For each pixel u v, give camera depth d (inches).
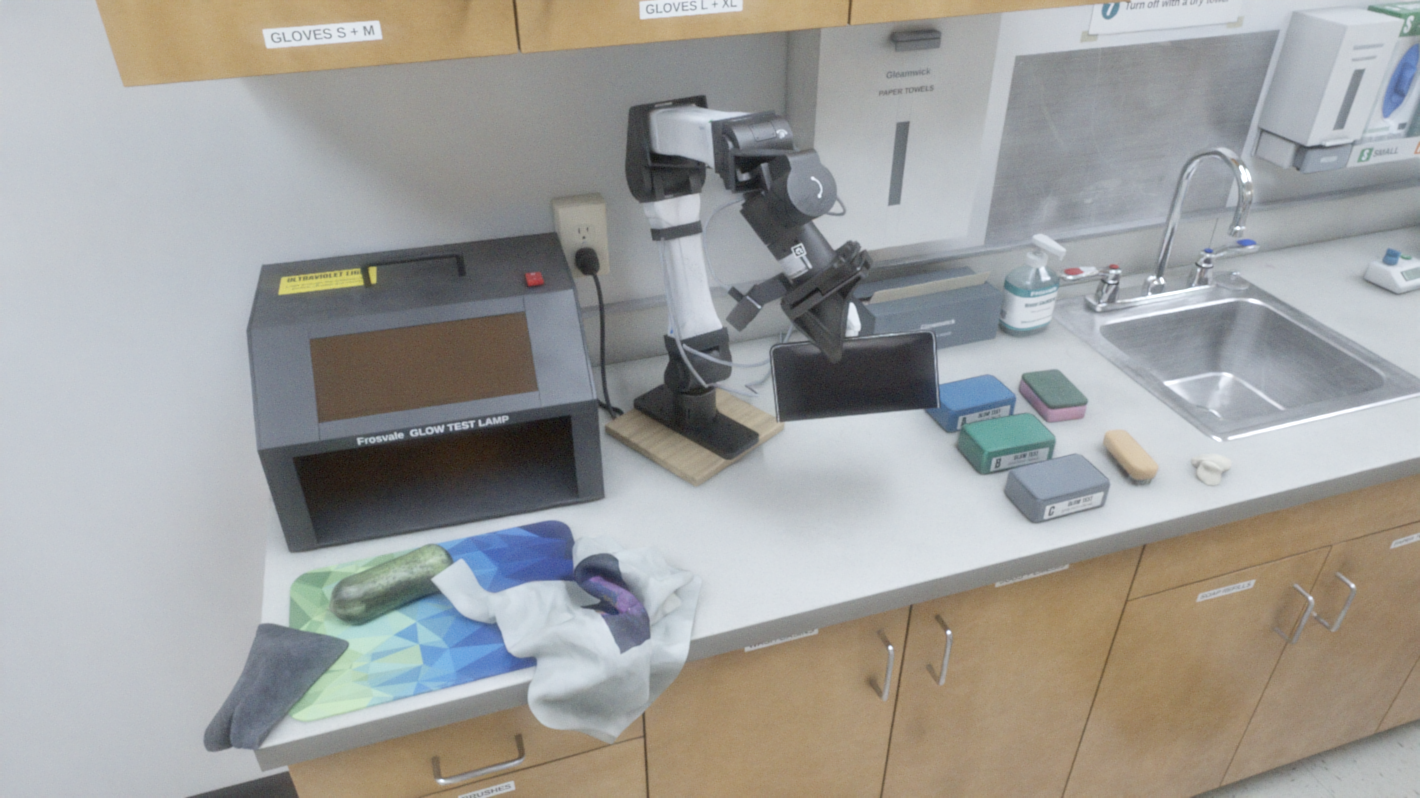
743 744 51.33
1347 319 67.73
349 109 50.88
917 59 54.57
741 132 40.79
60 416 54.59
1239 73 67.81
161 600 62.93
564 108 54.37
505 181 55.51
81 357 53.25
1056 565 49.43
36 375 53.00
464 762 45.26
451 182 54.57
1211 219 73.30
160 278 52.37
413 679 41.69
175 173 49.87
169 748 69.58
